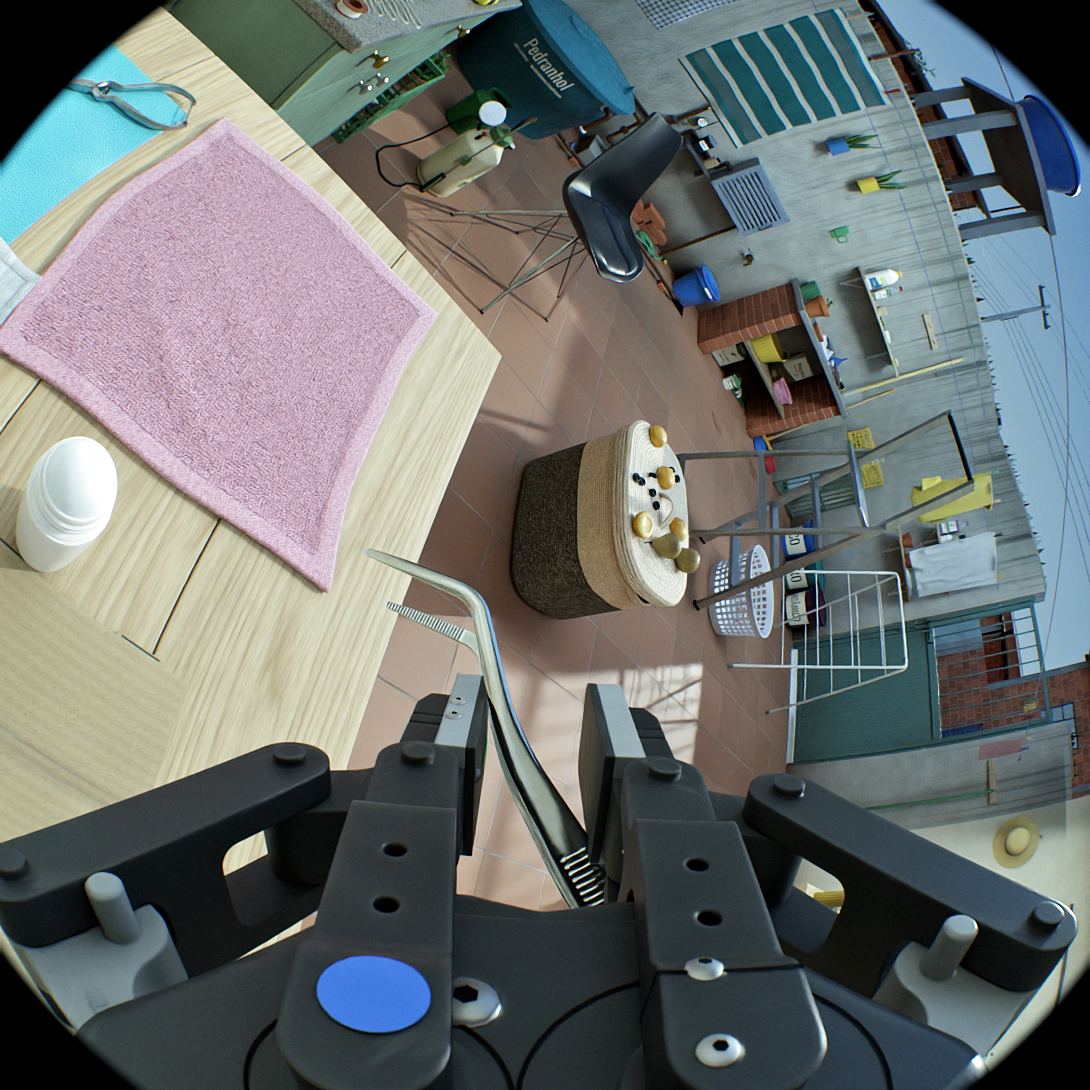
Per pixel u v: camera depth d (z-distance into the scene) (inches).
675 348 141.87
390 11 24.60
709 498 138.03
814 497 104.43
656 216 139.79
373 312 18.26
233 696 12.64
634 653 96.68
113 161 10.40
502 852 64.59
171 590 11.85
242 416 13.93
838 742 151.30
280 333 15.13
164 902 2.09
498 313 84.21
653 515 71.25
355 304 17.66
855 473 92.45
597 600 72.30
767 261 146.66
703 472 138.25
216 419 13.26
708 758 113.24
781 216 128.71
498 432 79.10
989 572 136.85
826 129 109.36
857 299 147.56
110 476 7.92
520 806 5.04
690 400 141.81
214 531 13.06
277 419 14.81
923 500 123.77
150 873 2.04
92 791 9.06
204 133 12.85
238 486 13.60
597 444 74.50
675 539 68.76
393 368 18.57
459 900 2.33
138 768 10.12
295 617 14.52
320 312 16.45
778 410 169.23
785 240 139.73
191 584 12.30
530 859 67.98
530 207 98.89
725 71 63.63
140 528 11.40
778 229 137.62
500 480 77.59
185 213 12.59
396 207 69.89
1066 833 92.78
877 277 134.89
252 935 2.60
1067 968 70.40
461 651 66.42
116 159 10.47
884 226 126.25
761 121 69.19
